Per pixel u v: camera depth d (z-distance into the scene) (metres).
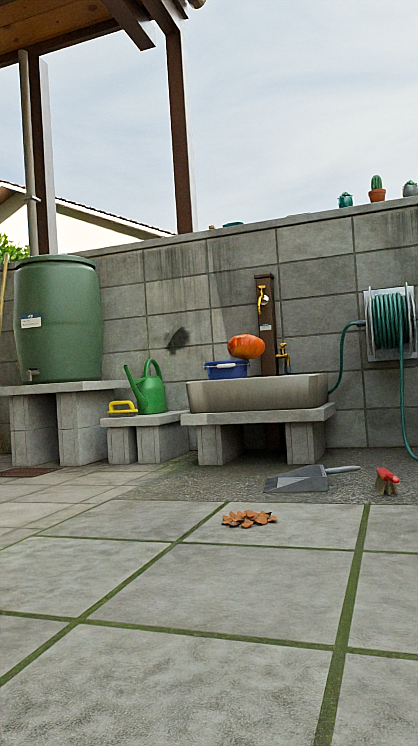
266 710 0.615
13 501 1.905
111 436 2.684
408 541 1.189
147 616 0.885
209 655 0.747
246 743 0.560
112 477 2.288
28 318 2.721
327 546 1.189
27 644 0.813
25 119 3.310
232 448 2.589
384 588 0.940
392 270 2.654
